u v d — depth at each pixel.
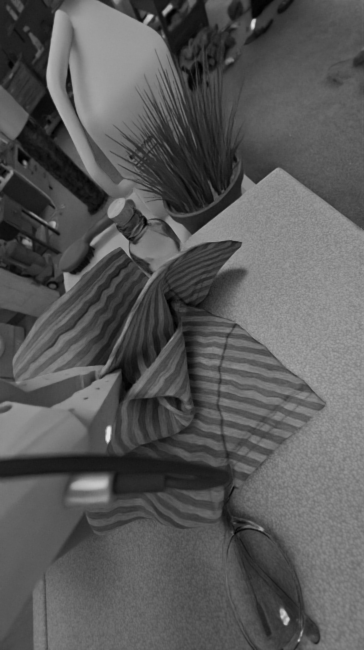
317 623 0.108
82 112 0.268
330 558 0.111
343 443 0.121
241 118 1.527
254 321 0.166
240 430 0.136
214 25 1.934
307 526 0.119
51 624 0.180
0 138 2.785
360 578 0.105
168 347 0.132
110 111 0.253
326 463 0.123
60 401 0.103
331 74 1.255
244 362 0.152
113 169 2.284
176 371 0.127
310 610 0.110
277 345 0.153
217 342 0.162
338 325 0.138
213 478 0.053
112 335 0.147
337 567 0.109
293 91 1.360
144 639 0.143
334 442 0.123
